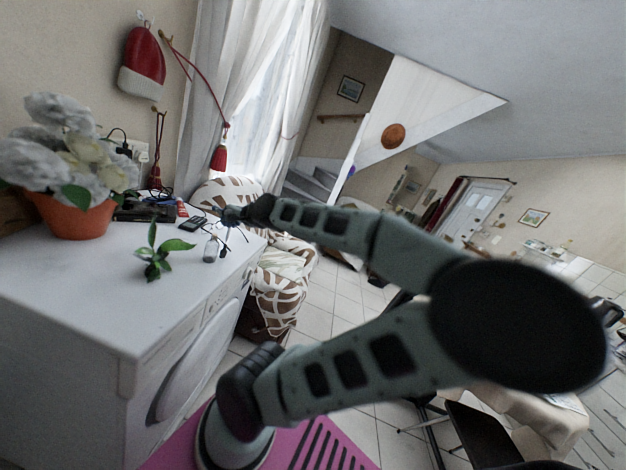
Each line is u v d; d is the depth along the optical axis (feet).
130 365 1.158
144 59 2.268
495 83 6.114
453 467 3.730
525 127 7.659
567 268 6.687
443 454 3.862
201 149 3.314
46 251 1.446
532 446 3.189
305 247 5.485
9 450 1.967
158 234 2.092
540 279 0.483
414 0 4.672
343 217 1.036
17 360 1.342
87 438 1.574
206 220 2.663
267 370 1.099
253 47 3.369
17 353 1.311
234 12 2.773
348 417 3.776
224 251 2.127
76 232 1.583
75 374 1.279
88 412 1.424
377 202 11.105
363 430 3.683
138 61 2.232
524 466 2.133
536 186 9.027
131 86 2.267
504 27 4.381
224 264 2.085
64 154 1.303
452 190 14.012
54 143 1.454
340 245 0.928
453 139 12.056
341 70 9.402
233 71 3.201
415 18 5.125
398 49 6.515
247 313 3.996
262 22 3.289
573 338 0.438
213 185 3.578
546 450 3.043
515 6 3.903
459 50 5.500
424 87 6.873
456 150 13.787
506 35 4.533
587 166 7.441
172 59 2.714
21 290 1.174
